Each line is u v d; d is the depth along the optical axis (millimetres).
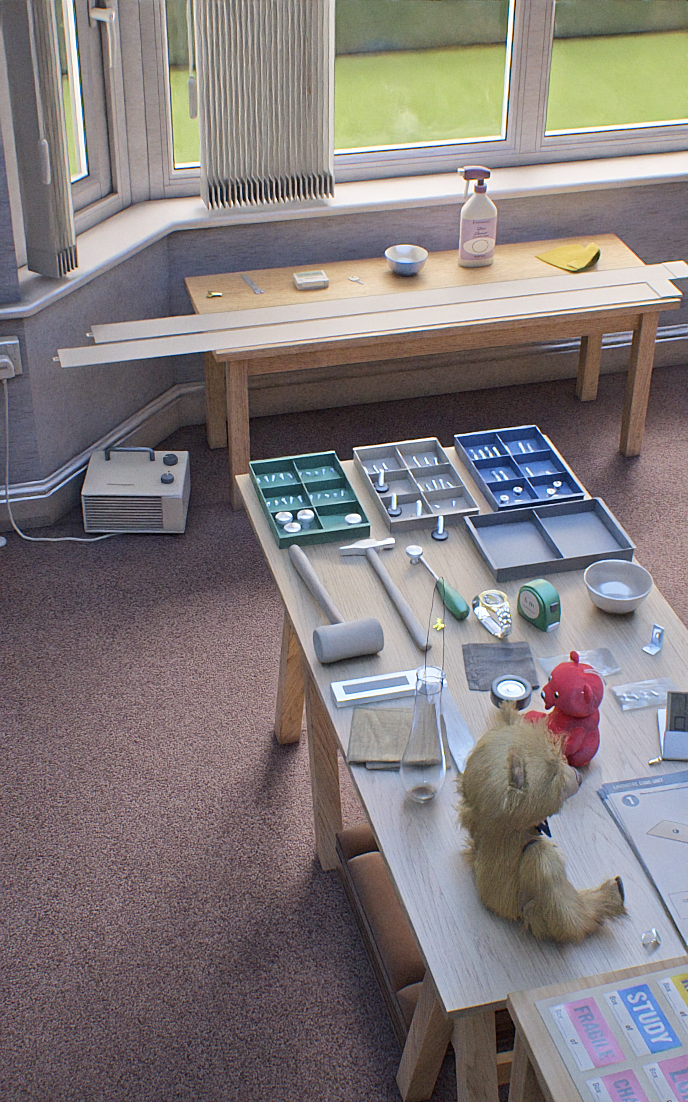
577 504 2785
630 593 2587
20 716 3309
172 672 3433
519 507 2784
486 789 1891
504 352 4446
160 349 3681
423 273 4037
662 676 2427
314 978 2746
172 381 4233
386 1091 2558
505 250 4159
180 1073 2583
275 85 3877
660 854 2105
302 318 3819
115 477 3850
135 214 3995
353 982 2740
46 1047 2623
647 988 1827
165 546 3829
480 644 2479
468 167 3935
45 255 3620
